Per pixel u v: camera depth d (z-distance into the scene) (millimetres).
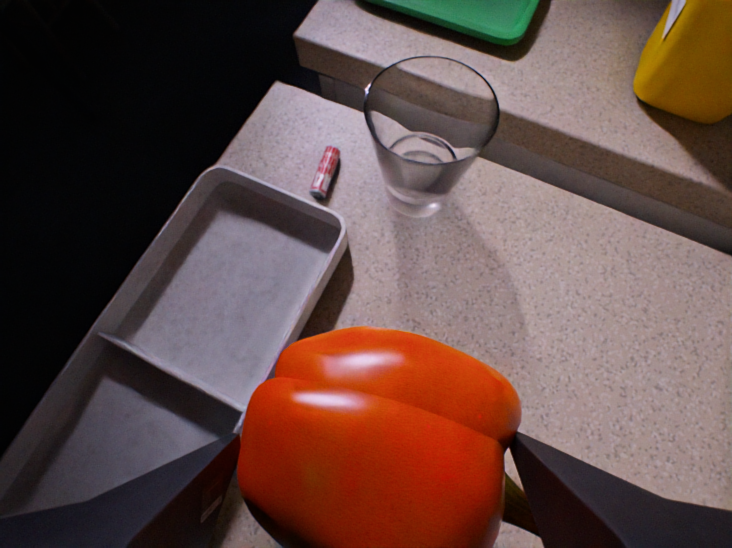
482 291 317
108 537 65
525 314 310
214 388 285
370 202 344
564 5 400
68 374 271
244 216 335
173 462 97
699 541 64
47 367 1174
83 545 64
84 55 1600
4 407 1135
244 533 260
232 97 1521
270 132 370
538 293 316
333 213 307
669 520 69
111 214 1349
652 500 76
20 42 1156
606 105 356
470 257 327
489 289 317
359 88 411
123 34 1639
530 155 387
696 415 284
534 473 101
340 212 341
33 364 1177
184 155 1431
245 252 324
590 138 343
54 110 1504
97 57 1596
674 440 279
